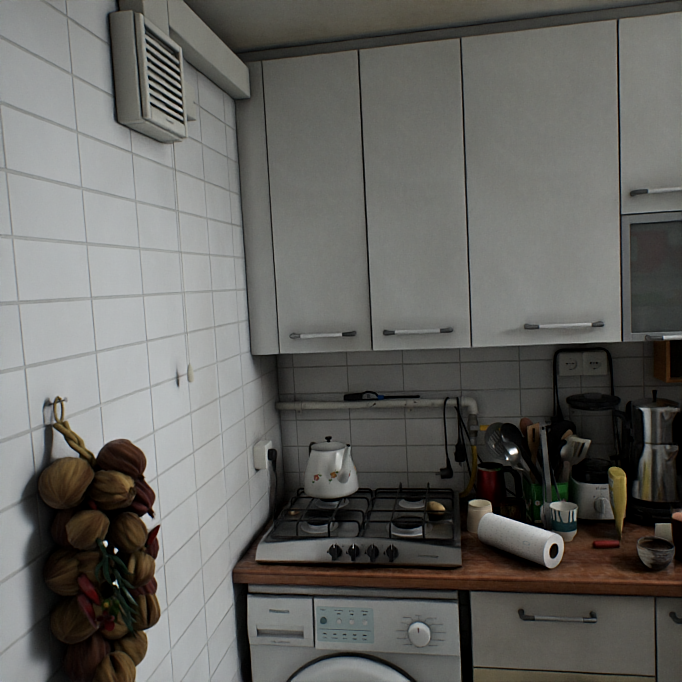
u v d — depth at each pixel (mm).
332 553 1788
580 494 2033
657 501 1962
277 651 1840
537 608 1706
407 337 1966
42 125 1048
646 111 1804
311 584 1787
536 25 1860
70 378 1097
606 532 1948
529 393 2225
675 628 1650
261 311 2051
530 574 1703
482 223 1907
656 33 1782
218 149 1849
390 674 1756
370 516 2056
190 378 1509
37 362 1012
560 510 1875
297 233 2004
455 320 1937
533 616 1676
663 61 1785
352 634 1784
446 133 1899
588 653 1694
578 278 1875
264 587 1842
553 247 1879
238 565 1853
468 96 1881
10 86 974
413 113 1910
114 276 1252
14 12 990
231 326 1901
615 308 1865
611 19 1825
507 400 2240
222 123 1890
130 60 1266
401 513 2068
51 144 1069
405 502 2154
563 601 1692
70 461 1001
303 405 2307
